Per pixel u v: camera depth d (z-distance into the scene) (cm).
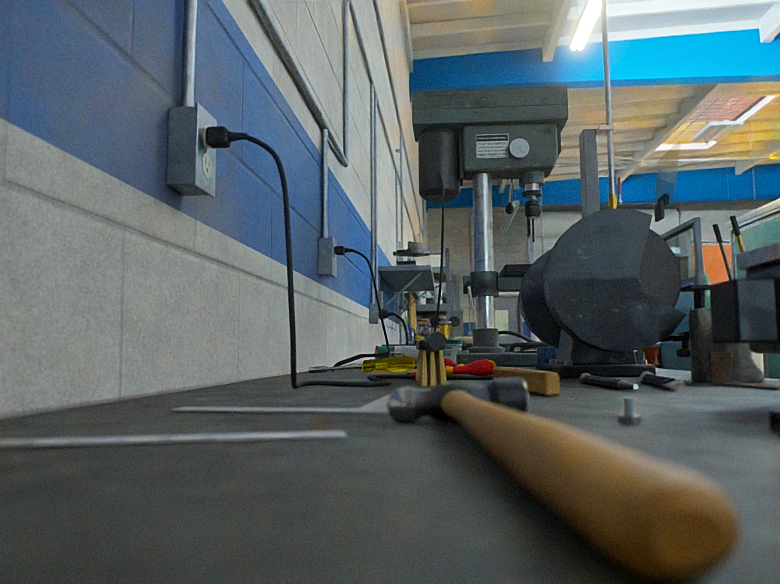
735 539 13.4
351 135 252.9
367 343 294.5
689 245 488.2
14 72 53.0
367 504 21.3
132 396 72.8
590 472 16.1
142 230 75.9
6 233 51.9
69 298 60.7
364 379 110.7
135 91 74.5
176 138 82.9
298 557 15.9
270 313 131.6
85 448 33.8
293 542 17.1
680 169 1272.6
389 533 17.9
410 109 733.0
